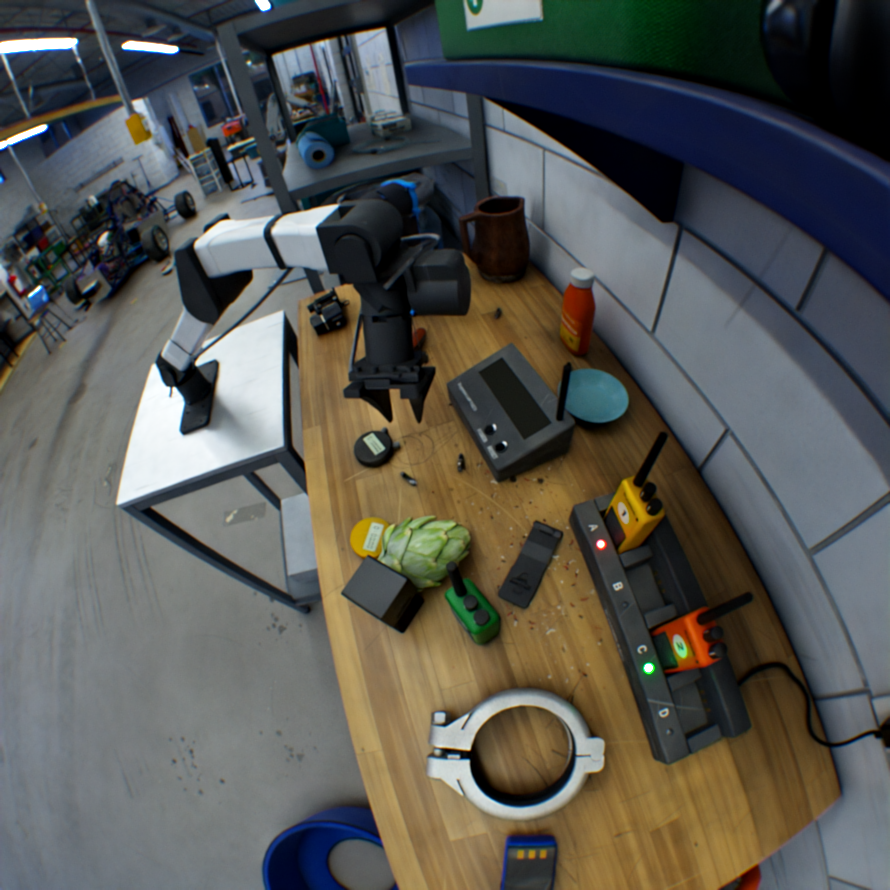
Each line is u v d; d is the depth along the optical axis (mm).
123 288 3651
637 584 444
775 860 316
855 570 272
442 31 247
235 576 977
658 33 95
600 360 686
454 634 463
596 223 589
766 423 384
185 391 682
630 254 539
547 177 669
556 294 810
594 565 450
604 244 595
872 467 241
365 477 606
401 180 620
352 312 857
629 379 653
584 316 617
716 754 321
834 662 297
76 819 788
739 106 58
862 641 255
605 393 637
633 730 364
